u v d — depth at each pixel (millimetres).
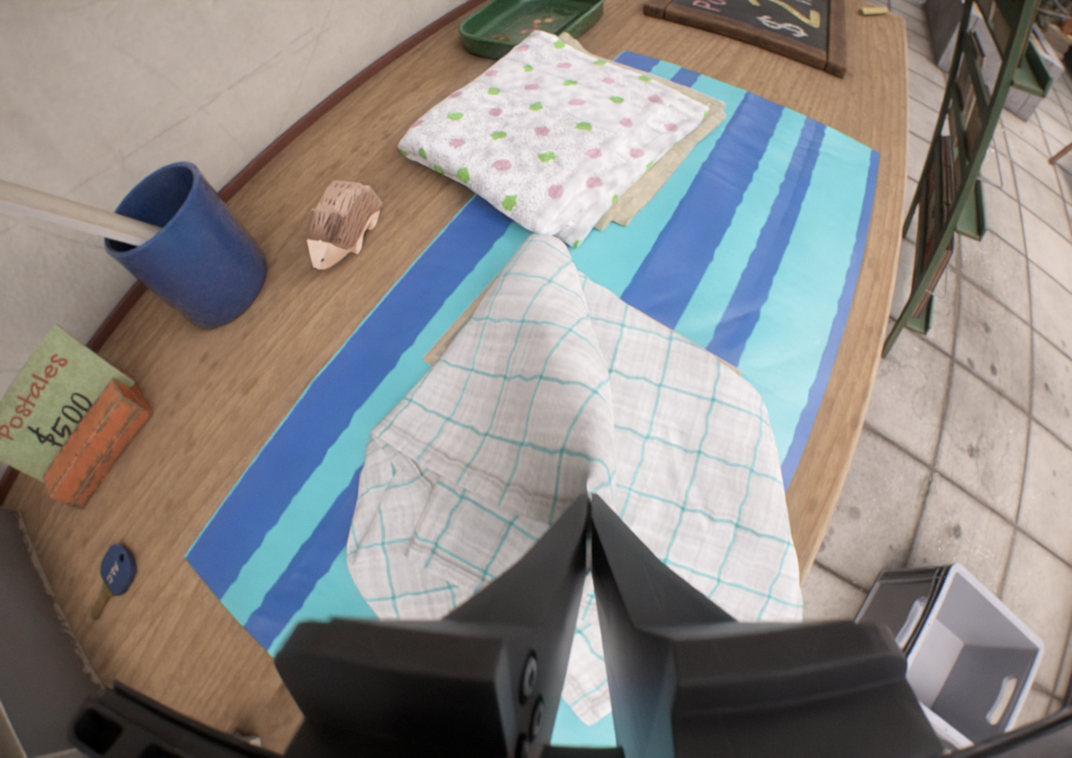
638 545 87
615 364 227
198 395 261
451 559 198
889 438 993
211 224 232
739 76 346
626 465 208
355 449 234
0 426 187
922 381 1041
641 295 255
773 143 303
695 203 281
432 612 191
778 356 231
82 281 260
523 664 54
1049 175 1343
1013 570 759
